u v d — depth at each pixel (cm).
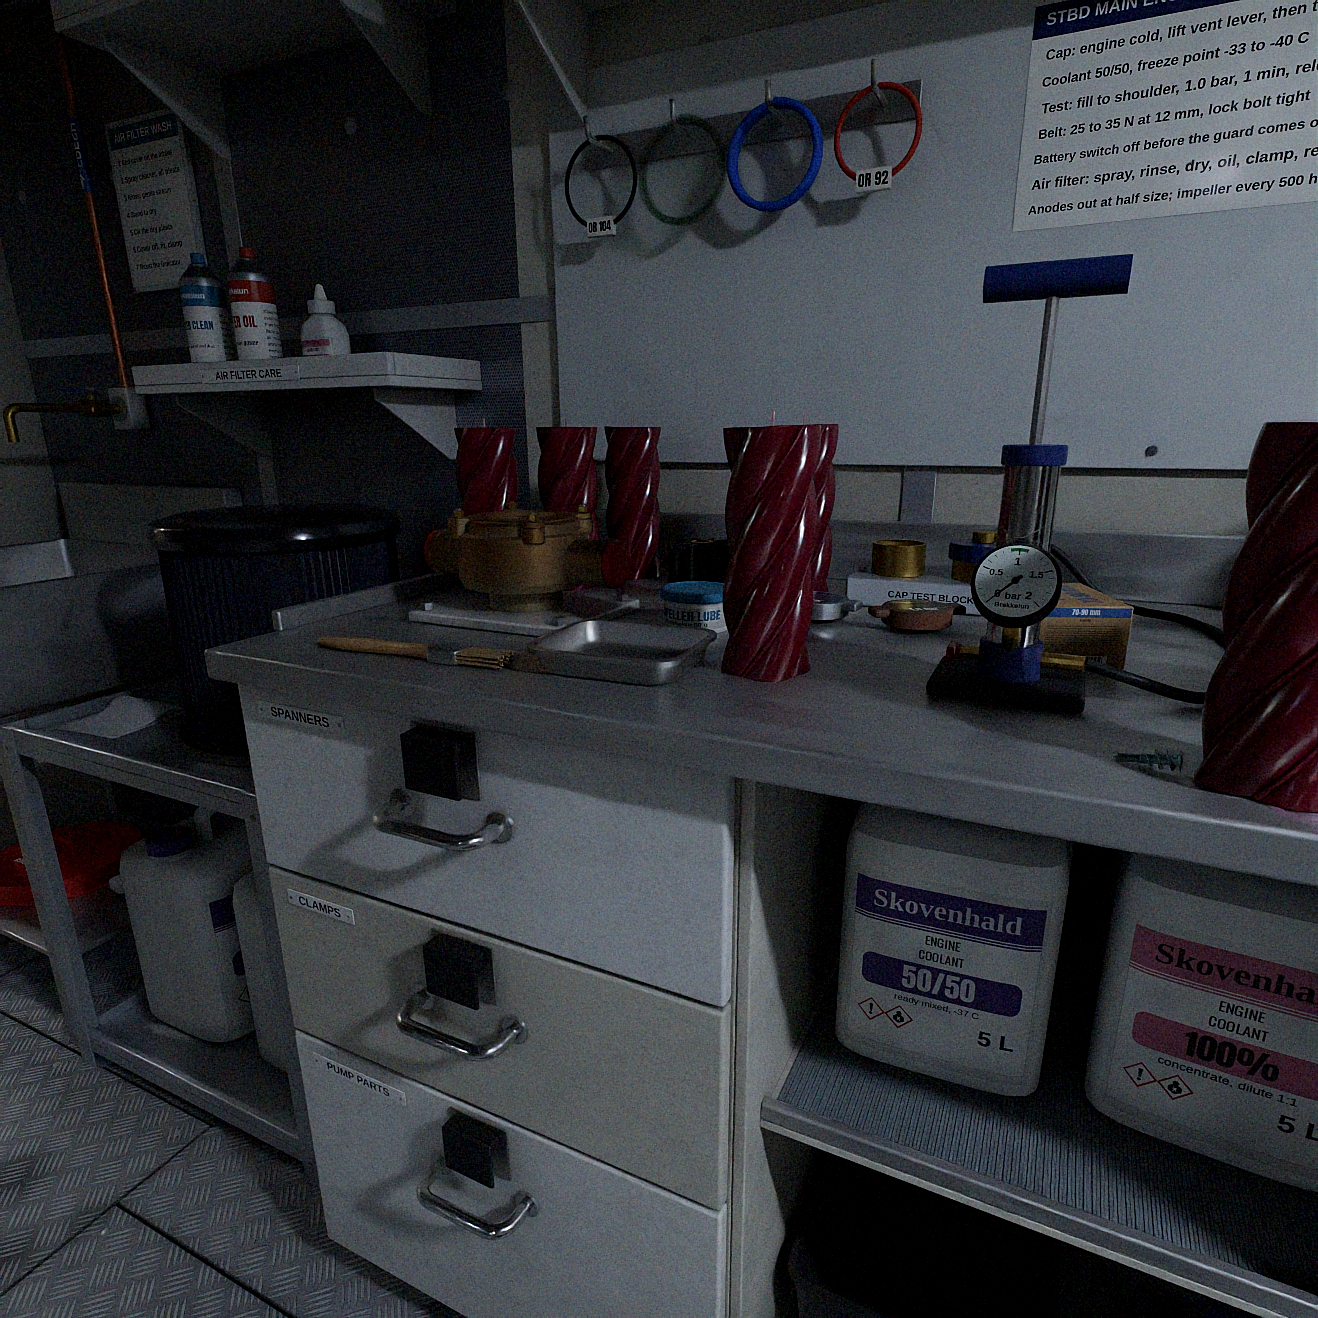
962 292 95.7
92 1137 127.8
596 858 66.7
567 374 121.2
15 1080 139.1
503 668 71.6
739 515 65.3
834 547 110.0
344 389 122.9
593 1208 78.4
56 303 170.4
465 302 126.7
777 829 67.3
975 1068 75.0
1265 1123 65.5
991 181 91.6
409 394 123.7
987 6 87.7
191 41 123.5
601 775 64.3
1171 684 65.8
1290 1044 63.2
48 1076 139.9
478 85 116.8
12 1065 142.4
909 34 91.4
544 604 87.9
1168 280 87.0
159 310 157.4
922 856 71.9
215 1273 107.1
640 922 66.5
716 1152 69.4
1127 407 91.5
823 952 89.3
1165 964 66.4
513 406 128.1
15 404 147.6
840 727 57.1
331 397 144.1
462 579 86.8
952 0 88.9
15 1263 108.7
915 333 99.0
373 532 116.3
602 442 121.5
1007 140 90.0
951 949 72.8
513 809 69.4
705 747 56.5
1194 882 65.2
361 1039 88.1
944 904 71.9
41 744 121.6
